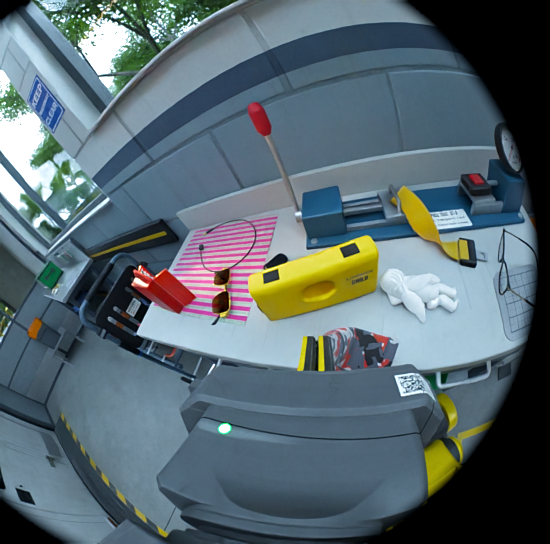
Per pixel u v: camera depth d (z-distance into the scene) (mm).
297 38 236
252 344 357
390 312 252
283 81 325
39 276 1550
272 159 486
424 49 111
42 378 2002
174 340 463
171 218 805
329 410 53
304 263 279
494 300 122
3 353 1635
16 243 2407
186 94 406
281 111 381
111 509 663
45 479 627
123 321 889
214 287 509
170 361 1206
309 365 96
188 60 333
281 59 285
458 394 370
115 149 597
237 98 386
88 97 533
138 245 1011
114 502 725
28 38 245
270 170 514
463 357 131
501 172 106
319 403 57
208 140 497
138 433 1136
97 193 22834
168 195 706
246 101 387
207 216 699
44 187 16434
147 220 863
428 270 242
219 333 412
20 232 1866
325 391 62
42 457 889
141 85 403
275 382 74
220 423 60
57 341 2105
